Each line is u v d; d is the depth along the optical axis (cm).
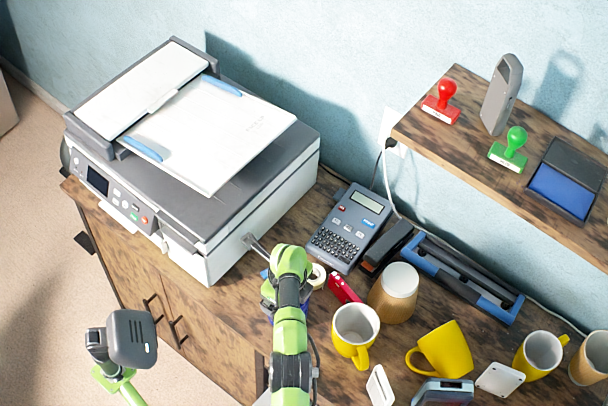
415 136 94.0
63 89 236.2
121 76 131.1
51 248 215.8
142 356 83.9
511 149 88.9
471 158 92.1
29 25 218.2
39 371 188.1
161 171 121.7
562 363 121.3
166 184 119.9
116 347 82.1
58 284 207.5
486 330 125.6
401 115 123.1
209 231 114.2
